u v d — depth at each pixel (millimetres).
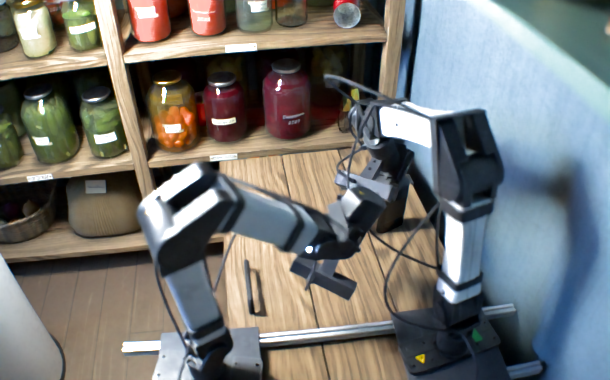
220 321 749
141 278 1769
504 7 460
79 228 1686
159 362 880
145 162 1490
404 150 1059
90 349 1526
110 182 1638
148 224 616
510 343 1026
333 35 1341
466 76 1126
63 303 1670
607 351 695
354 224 795
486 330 926
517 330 993
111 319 1624
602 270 707
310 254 767
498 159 715
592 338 736
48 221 1743
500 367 870
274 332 978
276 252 1149
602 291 708
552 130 815
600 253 710
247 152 1532
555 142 810
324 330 957
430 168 1426
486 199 731
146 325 1609
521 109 908
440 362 875
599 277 715
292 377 898
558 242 827
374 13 1549
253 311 1009
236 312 1017
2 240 1673
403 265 1113
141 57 1278
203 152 1528
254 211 663
